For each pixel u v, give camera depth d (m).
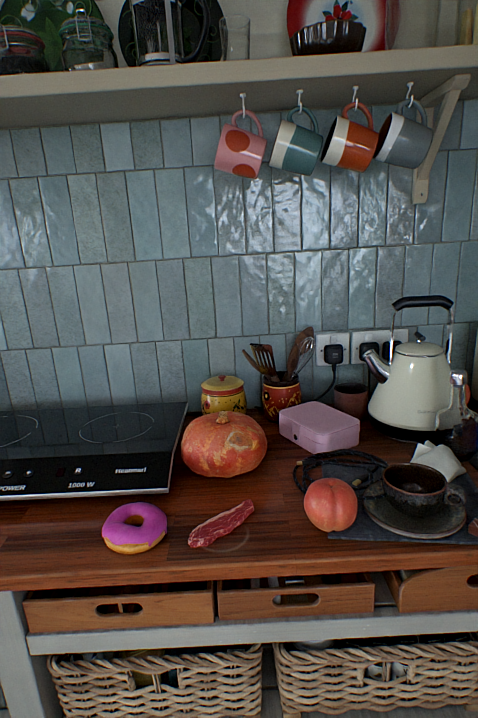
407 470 0.768
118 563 0.671
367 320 1.145
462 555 0.654
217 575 0.660
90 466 0.848
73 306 1.127
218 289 1.118
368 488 0.787
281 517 0.755
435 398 0.938
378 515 0.727
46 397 1.201
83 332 1.149
